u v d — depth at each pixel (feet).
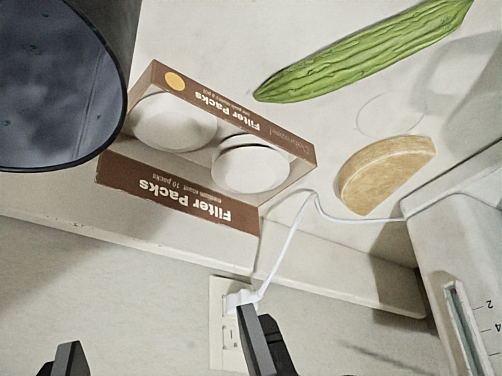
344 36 1.215
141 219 1.606
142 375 1.444
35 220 1.399
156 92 1.348
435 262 1.682
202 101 1.292
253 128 1.396
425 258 1.725
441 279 1.640
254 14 1.144
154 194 1.446
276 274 1.893
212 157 1.574
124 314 1.510
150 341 1.519
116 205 1.570
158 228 1.632
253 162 1.471
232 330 1.722
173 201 1.485
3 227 1.407
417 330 2.541
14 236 1.414
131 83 1.321
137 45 1.208
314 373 1.902
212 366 1.597
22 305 1.327
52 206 1.419
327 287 2.057
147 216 1.629
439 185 1.767
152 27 1.163
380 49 1.119
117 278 1.560
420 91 1.404
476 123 1.546
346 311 2.237
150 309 1.579
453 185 1.712
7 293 1.318
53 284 1.414
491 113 1.506
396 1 1.131
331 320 2.135
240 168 1.493
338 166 1.724
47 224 1.423
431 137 1.600
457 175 1.709
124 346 1.455
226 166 1.496
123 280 1.571
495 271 1.516
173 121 1.368
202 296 1.744
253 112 1.443
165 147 1.474
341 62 1.158
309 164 1.578
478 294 1.505
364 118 1.499
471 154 1.698
